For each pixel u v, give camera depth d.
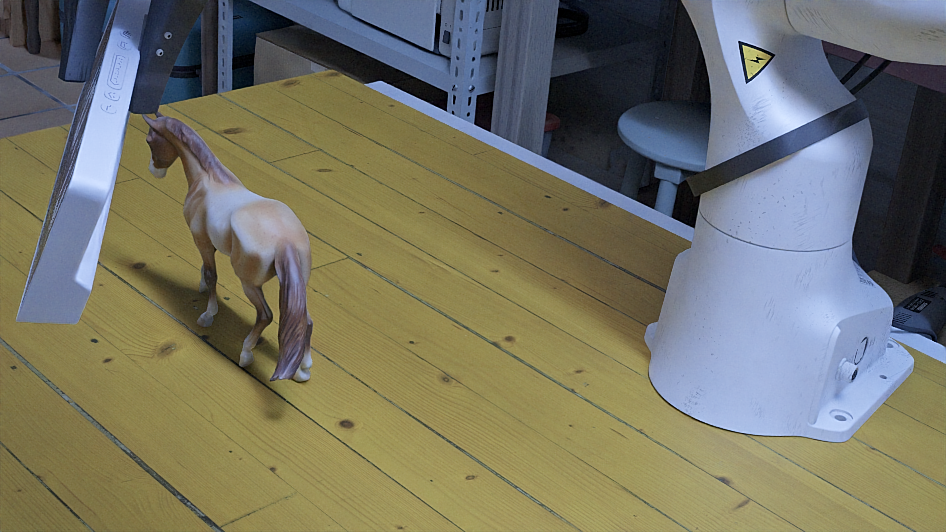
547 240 1.294
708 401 1.038
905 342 1.187
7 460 0.929
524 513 0.927
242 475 0.937
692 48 2.655
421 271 1.218
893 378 1.107
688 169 2.275
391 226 1.292
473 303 1.175
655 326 1.146
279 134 1.463
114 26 0.559
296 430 0.989
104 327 1.090
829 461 1.012
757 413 1.029
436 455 0.977
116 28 0.559
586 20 2.753
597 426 1.026
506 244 1.280
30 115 3.343
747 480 0.982
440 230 1.294
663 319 1.100
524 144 2.413
